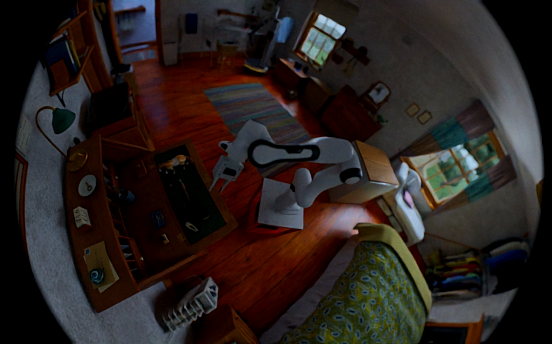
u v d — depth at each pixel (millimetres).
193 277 1131
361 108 2281
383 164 1853
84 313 154
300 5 2374
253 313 1149
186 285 1069
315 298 1205
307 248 1697
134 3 1379
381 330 752
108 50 1139
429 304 1033
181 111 1952
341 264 1492
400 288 1019
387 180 1701
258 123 535
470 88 1079
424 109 1806
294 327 970
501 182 961
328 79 2931
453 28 601
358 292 942
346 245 1831
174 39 2113
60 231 226
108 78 1147
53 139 272
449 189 1918
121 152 652
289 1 2466
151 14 1875
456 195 1701
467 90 1131
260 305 1212
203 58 2885
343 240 1933
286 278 1439
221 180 1716
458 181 1638
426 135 1879
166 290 864
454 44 817
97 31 674
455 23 513
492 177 1095
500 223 1040
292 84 3175
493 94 695
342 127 2741
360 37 2009
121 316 312
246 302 1186
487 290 763
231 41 2525
